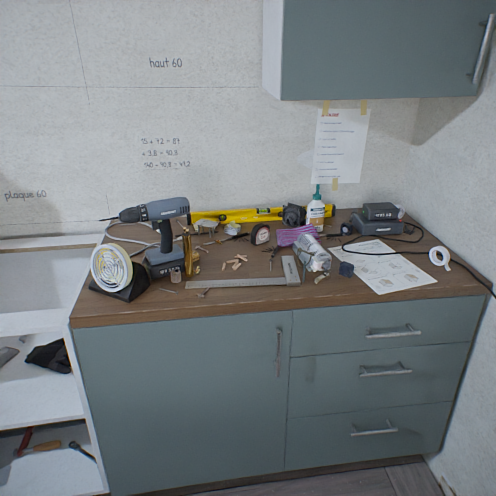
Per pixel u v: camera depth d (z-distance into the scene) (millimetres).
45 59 1324
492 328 1245
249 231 1516
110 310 1079
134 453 1315
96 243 1499
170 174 1552
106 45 1330
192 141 1507
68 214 1565
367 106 1545
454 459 1492
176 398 1235
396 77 1165
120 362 1140
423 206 1576
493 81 1185
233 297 1135
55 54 1322
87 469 1465
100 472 1359
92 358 1120
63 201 1540
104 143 1466
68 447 1541
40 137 1427
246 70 1424
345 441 1449
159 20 1320
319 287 1184
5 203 1513
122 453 1306
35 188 1503
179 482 1413
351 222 1597
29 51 1309
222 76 1421
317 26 1074
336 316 1182
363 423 1419
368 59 1131
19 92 1356
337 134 1576
